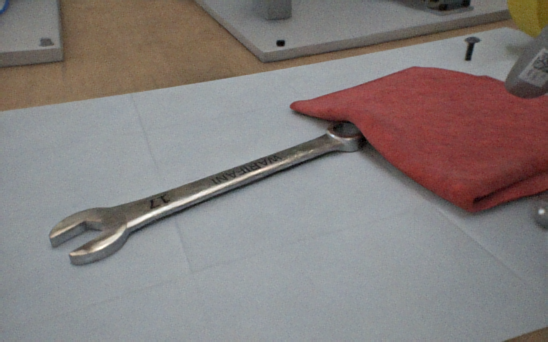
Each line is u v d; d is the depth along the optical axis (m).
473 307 0.211
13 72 0.481
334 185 0.293
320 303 0.213
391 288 0.220
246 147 0.338
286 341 0.197
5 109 0.406
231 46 0.546
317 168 0.311
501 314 0.208
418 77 0.420
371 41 0.530
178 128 0.368
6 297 0.225
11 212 0.281
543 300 0.214
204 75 0.468
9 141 0.356
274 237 0.252
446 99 0.374
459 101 0.370
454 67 0.459
